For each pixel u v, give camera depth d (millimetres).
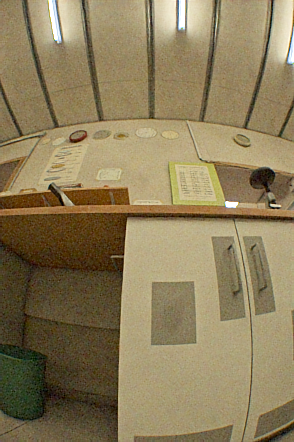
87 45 1157
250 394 273
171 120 2022
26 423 301
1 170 1868
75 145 1803
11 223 606
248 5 487
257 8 474
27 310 936
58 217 567
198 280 446
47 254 880
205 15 785
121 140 1797
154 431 244
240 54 1115
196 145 1705
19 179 1591
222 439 203
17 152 1882
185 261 474
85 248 783
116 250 789
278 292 408
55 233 667
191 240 504
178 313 407
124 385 319
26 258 973
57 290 1010
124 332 388
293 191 1533
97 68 1427
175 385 315
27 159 1762
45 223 602
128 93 1732
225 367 326
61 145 1833
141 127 1932
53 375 761
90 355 845
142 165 1573
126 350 365
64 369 789
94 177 1519
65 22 841
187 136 1821
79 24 903
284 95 1381
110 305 969
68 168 1604
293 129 1774
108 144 1769
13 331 783
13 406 332
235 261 430
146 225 533
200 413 265
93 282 1038
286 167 1614
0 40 739
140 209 543
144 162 1594
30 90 1519
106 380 769
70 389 718
